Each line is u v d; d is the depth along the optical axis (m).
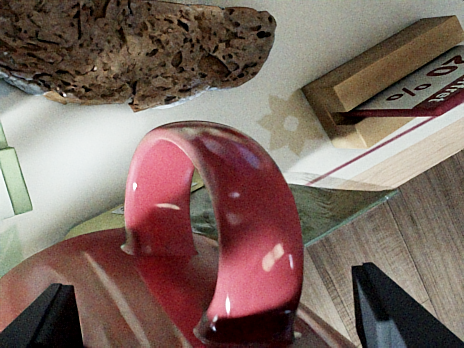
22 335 0.156
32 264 0.239
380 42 0.628
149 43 0.521
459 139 0.672
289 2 0.587
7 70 0.484
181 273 0.213
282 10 0.584
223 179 0.175
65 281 0.220
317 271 1.640
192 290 0.202
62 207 0.515
